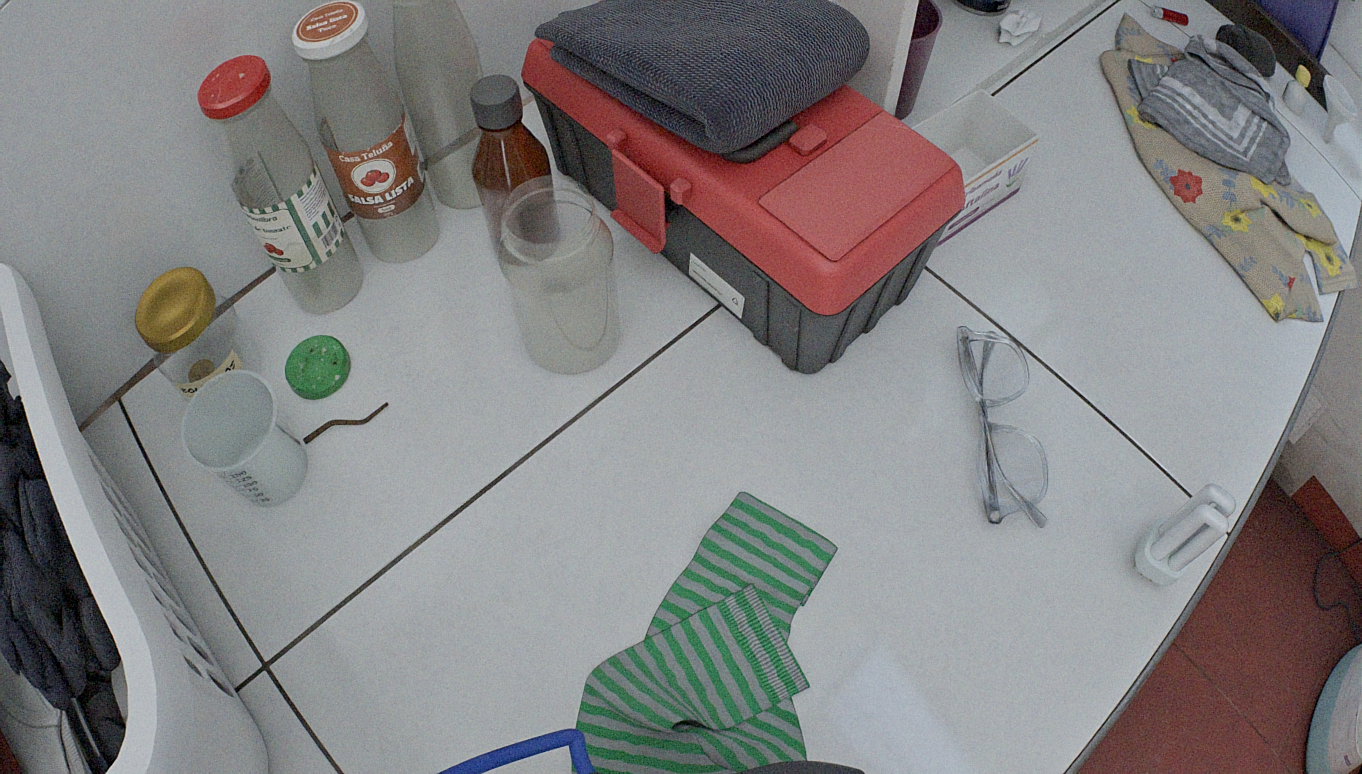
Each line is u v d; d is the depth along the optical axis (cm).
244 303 62.9
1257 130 69.6
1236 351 60.8
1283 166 70.1
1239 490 54.9
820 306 50.0
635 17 52.7
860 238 49.0
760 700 48.7
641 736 47.5
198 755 33.9
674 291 63.1
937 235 56.4
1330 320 62.6
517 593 52.3
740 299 58.2
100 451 56.4
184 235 55.6
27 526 33.2
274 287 63.6
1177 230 66.7
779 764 33.7
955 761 46.9
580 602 52.0
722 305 61.6
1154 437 57.2
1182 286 63.8
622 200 57.5
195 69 47.6
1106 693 48.4
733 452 56.9
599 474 56.2
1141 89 73.9
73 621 32.7
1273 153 67.9
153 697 27.5
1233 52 73.3
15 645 28.7
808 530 53.5
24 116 37.9
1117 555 53.0
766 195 50.3
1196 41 74.3
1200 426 57.6
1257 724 129.4
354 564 53.0
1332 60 85.8
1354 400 124.5
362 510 54.8
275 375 59.7
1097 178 69.3
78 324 51.9
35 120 39.0
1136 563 50.3
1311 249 65.9
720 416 58.2
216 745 36.7
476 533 54.2
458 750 47.4
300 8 50.7
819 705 48.9
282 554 53.1
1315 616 139.2
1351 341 119.3
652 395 59.0
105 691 42.0
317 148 60.1
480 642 50.7
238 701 46.6
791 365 58.5
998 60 73.8
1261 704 131.5
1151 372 59.8
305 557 53.1
